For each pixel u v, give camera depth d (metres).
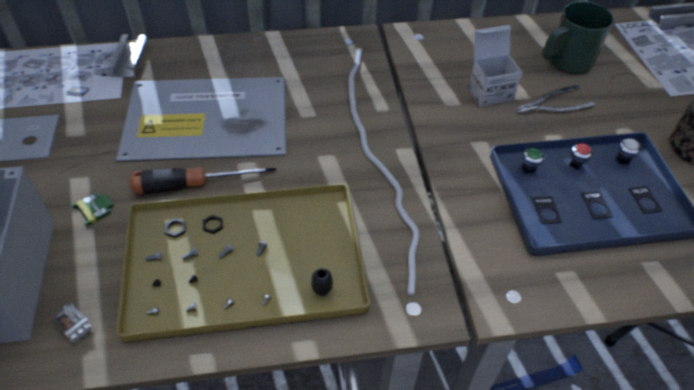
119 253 0.794
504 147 0.912
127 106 0.973
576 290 0.776
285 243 0.806
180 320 0.730
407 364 0.832
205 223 0.820
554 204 0.859
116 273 0.774
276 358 0.707
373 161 0.903
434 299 0.762
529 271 0.792
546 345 1.597
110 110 0.966
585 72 1.058
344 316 0.744
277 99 0.985
